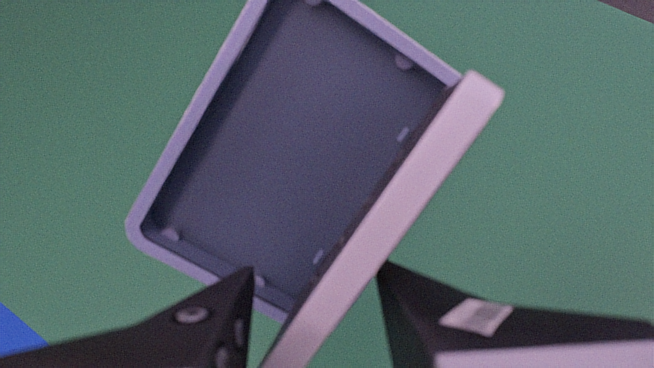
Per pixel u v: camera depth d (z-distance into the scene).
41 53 0.418
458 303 0.086
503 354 0.064
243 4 0.445
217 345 0.077
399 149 0.152
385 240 0.094
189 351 0.071
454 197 0.353
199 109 0.133
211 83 0.131
